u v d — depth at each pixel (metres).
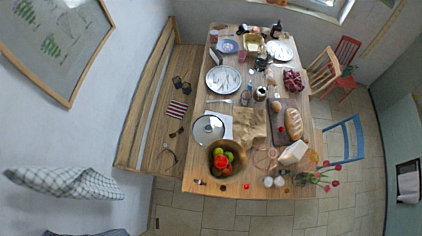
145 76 1.116
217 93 1.154
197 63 1.638
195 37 1.919
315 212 1.437
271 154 0.981
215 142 0.912
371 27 1.107
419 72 0.843
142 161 1.251
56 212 0.392
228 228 1.428
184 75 1.567
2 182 0.169
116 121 0.887
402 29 0.834
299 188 0.889
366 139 1.745
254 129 1.038
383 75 1.614
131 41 0.909
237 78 1.186
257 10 1.444
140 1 0.872
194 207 1.518
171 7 1.448
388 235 0.969
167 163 1.248
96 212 0.665
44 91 0.363
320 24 1.390
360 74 1.881
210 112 1.096
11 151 0.227
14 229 0.158
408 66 1.042
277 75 1.221
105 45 0.672
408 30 0.773
